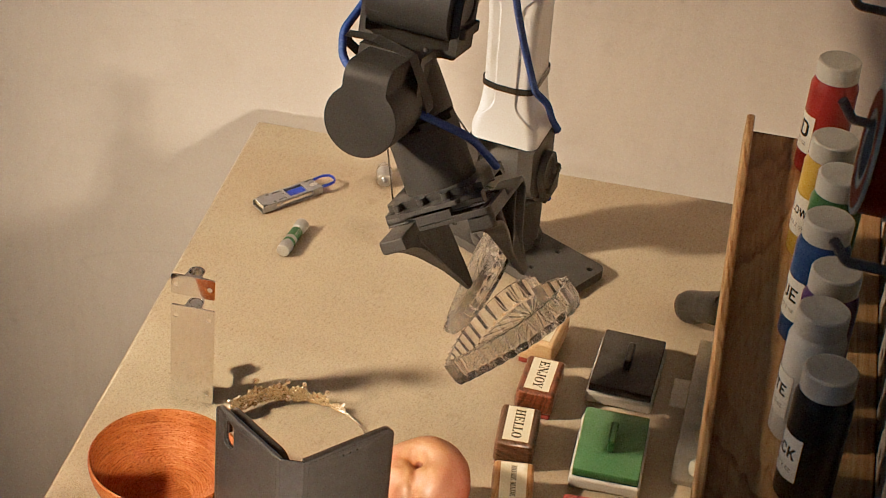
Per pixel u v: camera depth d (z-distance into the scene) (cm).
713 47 199.5
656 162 208.2
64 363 240.4
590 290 187.9
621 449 165.2
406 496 152.8
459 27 144.6
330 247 190.3
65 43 214.8
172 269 229.0
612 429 165.4
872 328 125.5
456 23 144.6
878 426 116.4
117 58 214.5
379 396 171.7
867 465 113.9
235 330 178.0
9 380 243.7
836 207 120.3
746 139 141.5
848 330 115.5
